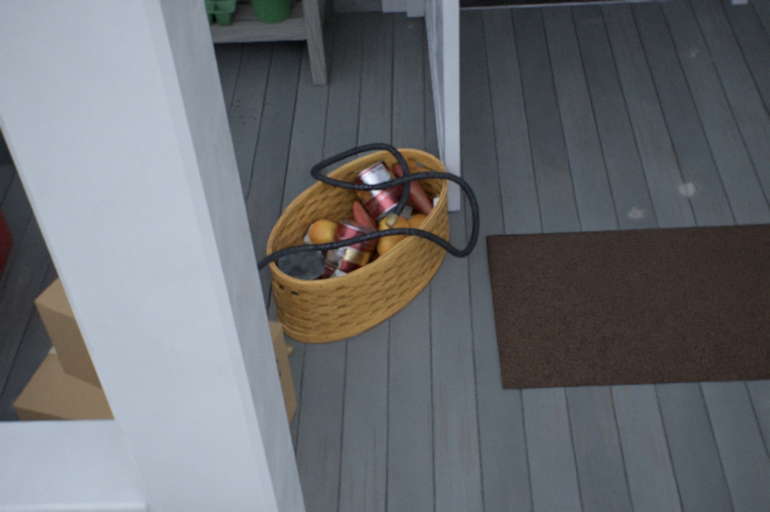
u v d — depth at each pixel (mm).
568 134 2572
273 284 2092
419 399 1994
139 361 667
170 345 656
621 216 2341
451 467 1876
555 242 2283
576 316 2119
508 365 2035
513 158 2515
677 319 2098
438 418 1958
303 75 2829
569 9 2999
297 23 2721
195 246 594
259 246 2336
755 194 2369
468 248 2180
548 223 2338
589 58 2810
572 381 1997
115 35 497
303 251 2033
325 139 2613
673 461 1860
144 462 746
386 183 2173
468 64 2823
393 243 2143
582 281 2191
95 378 1727
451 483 1852
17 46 502
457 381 2020
